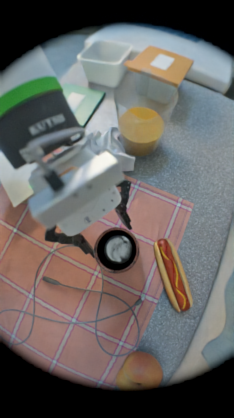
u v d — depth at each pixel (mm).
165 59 382
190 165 397
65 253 336
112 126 387
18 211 358
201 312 310
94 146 371
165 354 287
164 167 394
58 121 157
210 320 285
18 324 294
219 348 150
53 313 304
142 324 302
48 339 289
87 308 309
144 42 538
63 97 167
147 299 315
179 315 308
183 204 369
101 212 235
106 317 302
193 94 466
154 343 293
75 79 475
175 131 424
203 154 407
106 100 450
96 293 317
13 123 137
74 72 486
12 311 301
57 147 178
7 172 339
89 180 140
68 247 340
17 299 308
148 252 340
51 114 150
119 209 266
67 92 444
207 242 348
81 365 277
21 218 354
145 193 375
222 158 405
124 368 240
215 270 332
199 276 329
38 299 310
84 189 142
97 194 155
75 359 280
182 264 335
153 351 289
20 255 332
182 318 307
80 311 307
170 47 533
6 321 294
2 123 135
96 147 371
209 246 346
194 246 346
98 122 427
